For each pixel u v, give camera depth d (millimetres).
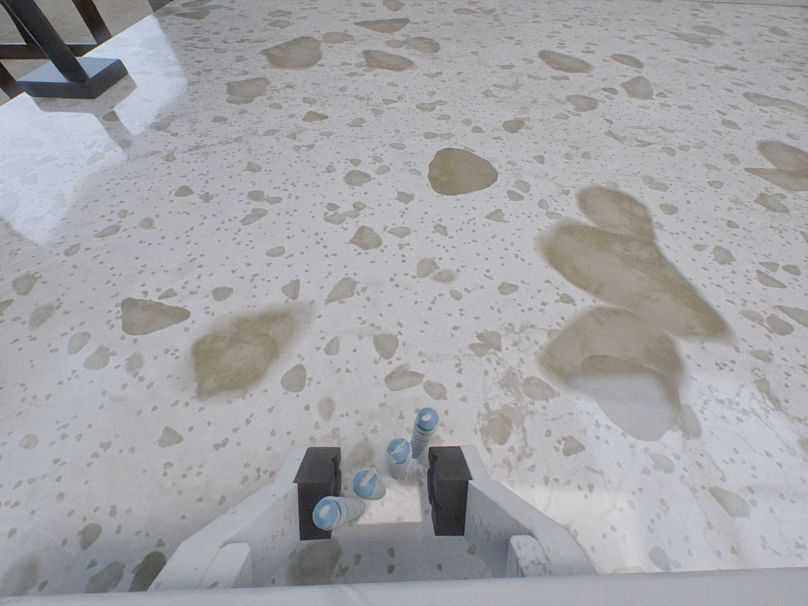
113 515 103
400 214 193
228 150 227
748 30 437
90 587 93
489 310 154
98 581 94
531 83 312
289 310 151
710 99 303
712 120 278
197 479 110
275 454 115
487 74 321
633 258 178
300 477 77
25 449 113
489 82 310
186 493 107
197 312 149
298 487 76
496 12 450
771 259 181
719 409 130
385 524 104
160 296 153
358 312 151
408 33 386
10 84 925
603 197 209
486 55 352
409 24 406
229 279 160
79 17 2781
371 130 250
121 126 242
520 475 114
